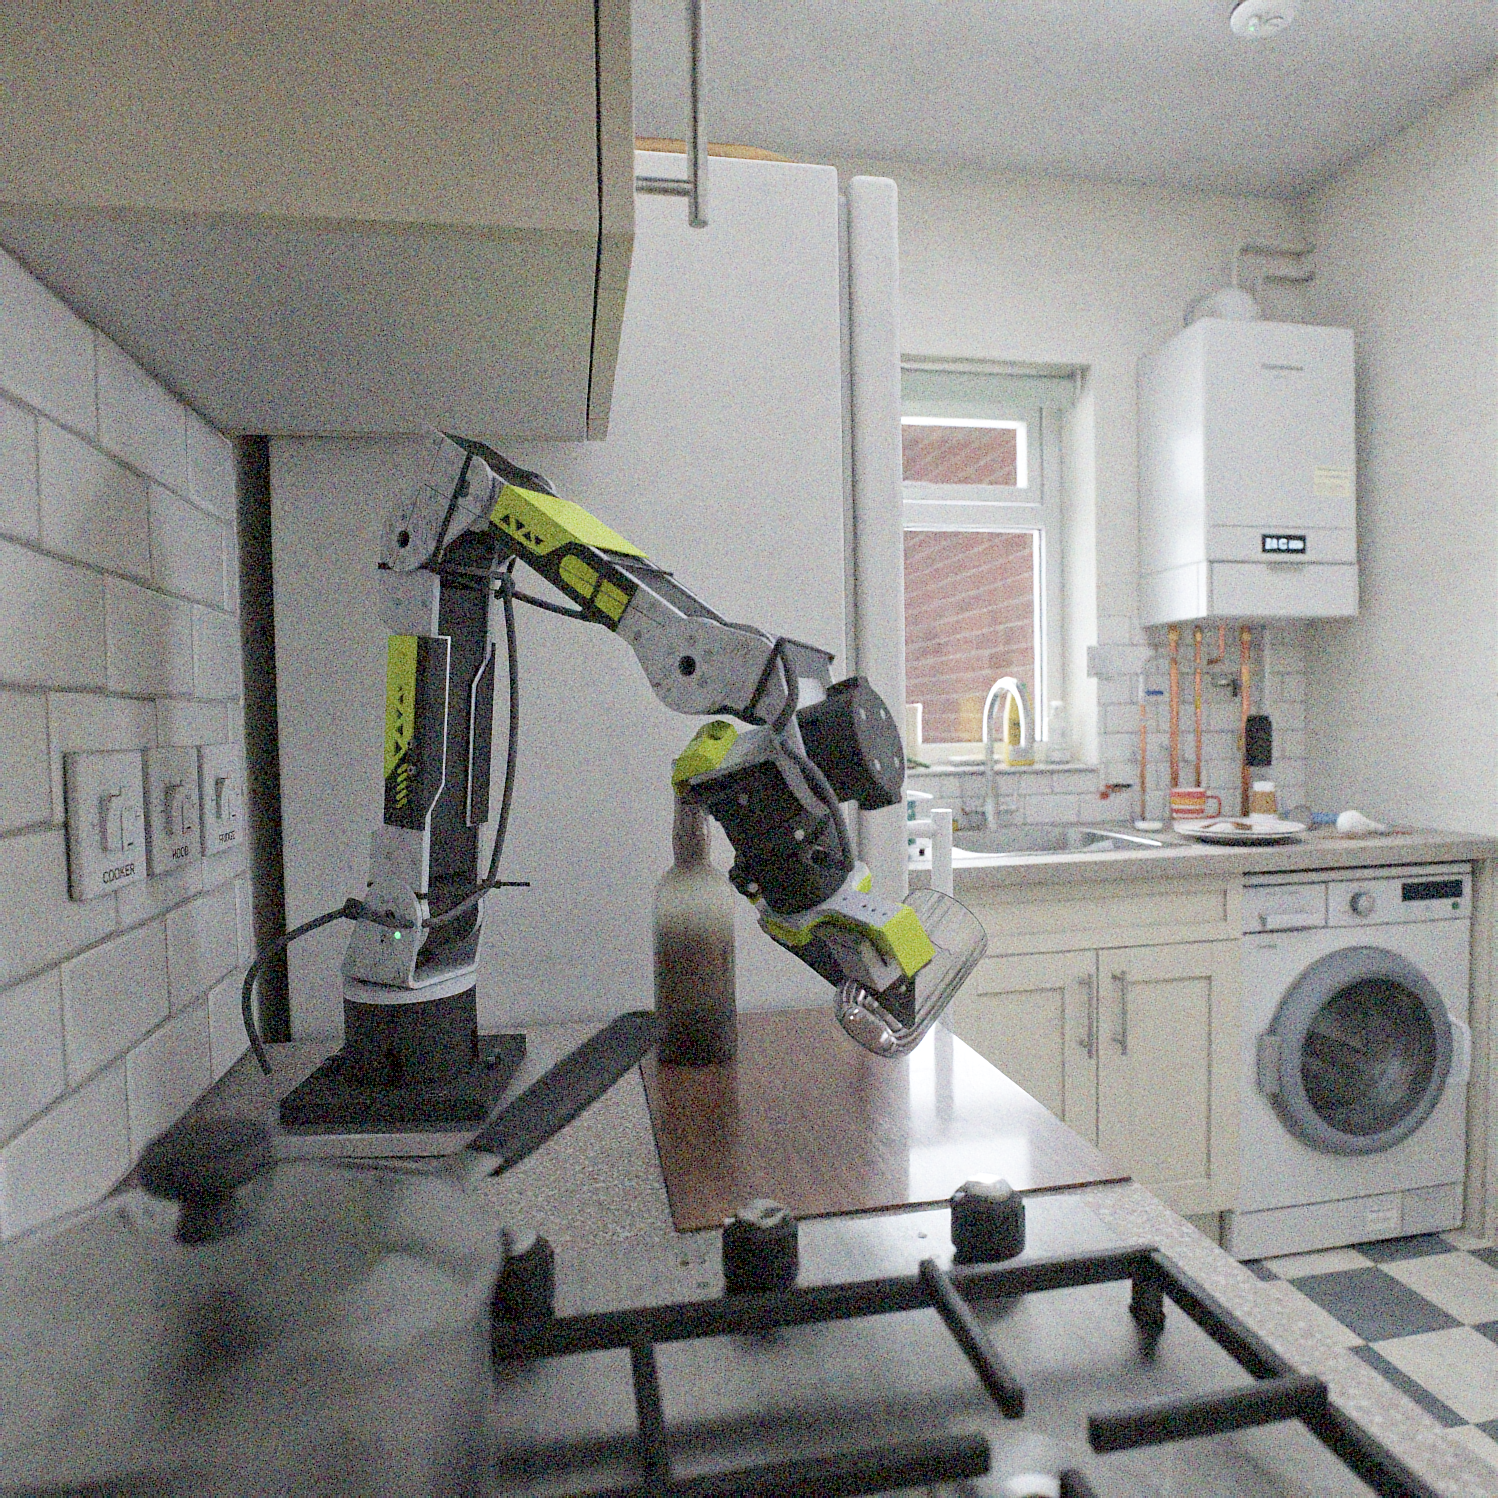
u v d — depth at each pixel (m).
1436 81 2.133
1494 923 2.160
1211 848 2.065
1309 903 2.105
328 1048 0.881
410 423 0.839
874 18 1.934
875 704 0.557
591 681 0.949
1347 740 2.570
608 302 0.608
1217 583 2.331
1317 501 2.375
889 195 0.985
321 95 0.491
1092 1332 0.443
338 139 0.493
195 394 0.751
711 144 1.016
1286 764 2.706
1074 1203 0.562
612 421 0.944
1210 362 2.311
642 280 0.945
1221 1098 2.054
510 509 0.626
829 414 0.982
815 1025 0.915
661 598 0.585
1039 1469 0.358
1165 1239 0.532
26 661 0.525
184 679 0.749
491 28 0.505
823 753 0.536
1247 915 2.079
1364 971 2.086
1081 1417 0.388
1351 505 2.393
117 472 0.641
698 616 0.604
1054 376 2.598
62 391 0.569
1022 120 2.281
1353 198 2.483
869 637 0.998
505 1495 0.354
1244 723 2.614
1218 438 2.321
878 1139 0.663
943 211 2.480
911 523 2.671
